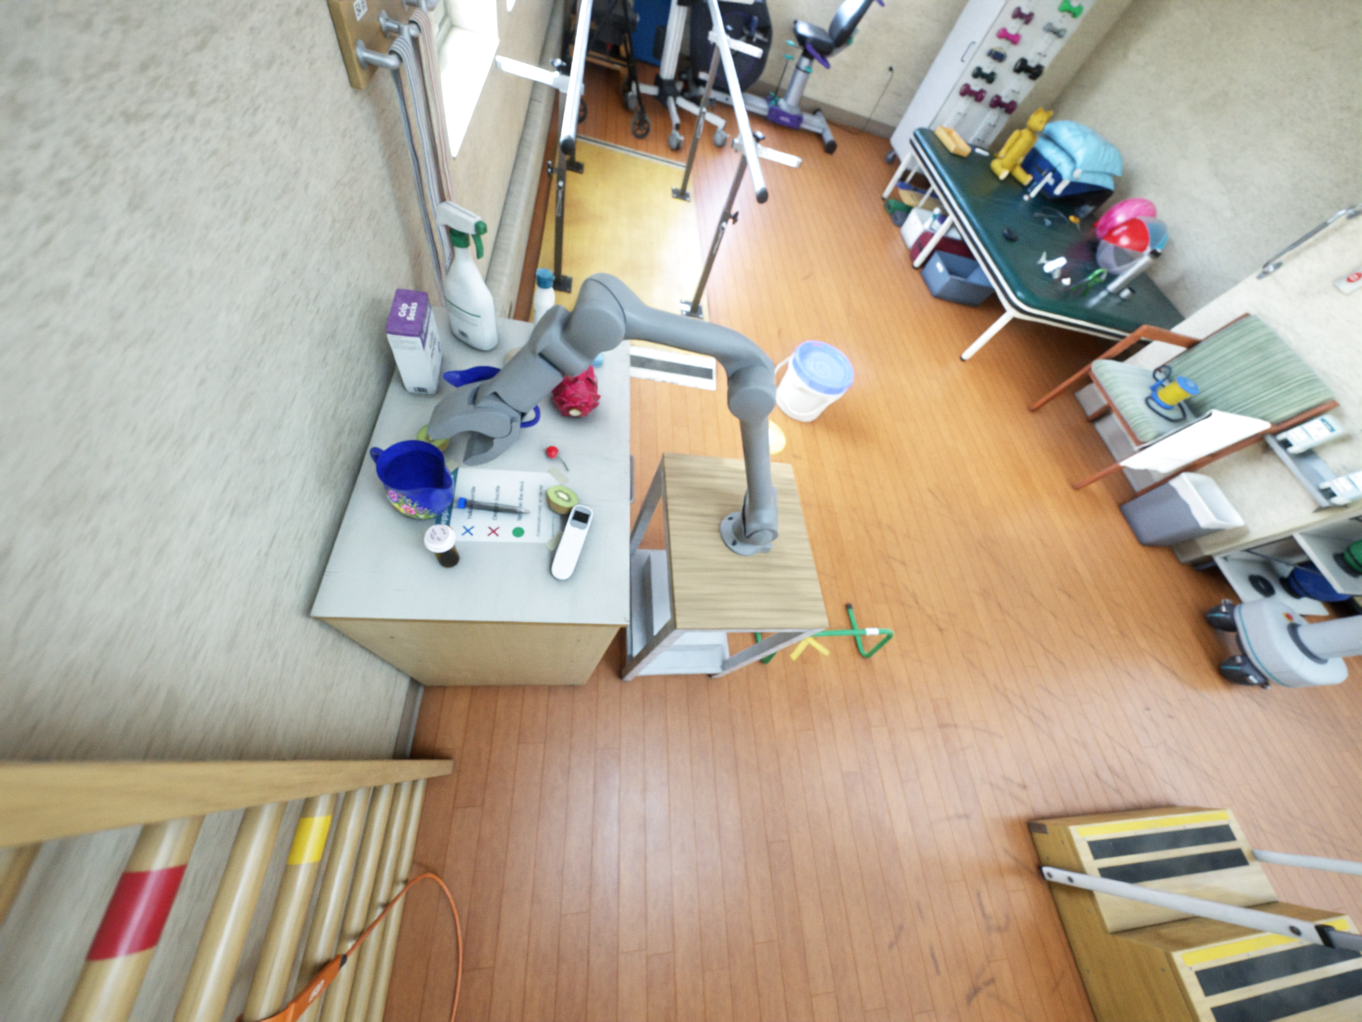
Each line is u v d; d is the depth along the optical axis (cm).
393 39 76.8
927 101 376.0
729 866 129.8
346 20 62.3
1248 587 235.4
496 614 72.2
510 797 124.6
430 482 78.8
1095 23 370.3
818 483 210.2
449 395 65.0
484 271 173.6
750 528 87.6
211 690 50.4
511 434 63.6
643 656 114.1
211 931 41.6
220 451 48.7
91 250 34.2
